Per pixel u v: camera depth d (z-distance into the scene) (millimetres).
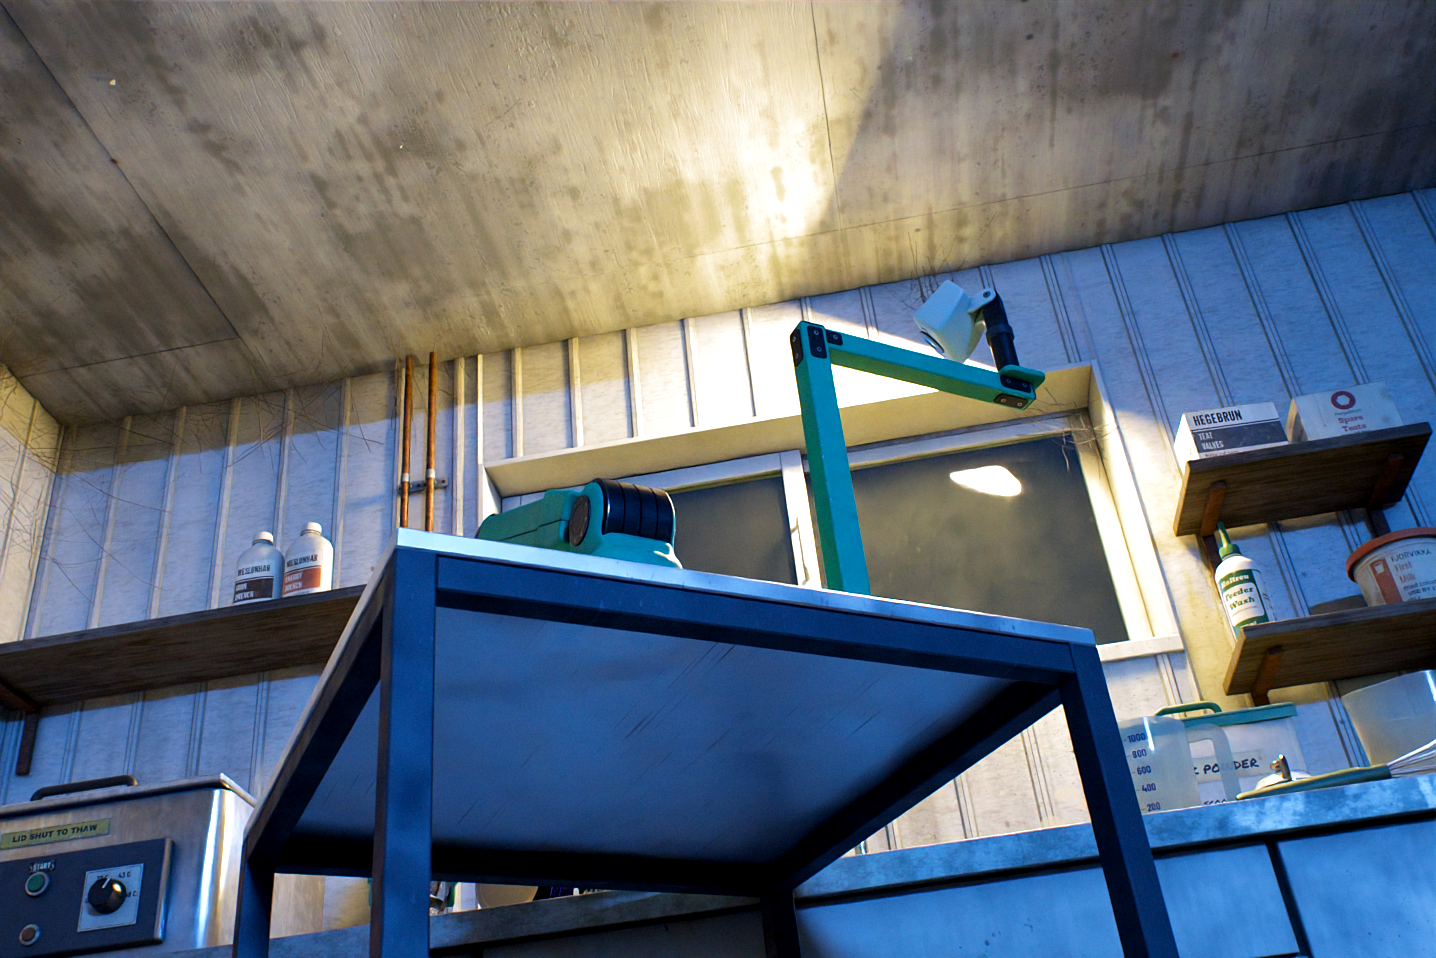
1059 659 1142
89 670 2547
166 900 1778
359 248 2651
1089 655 1157
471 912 1633
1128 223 2788
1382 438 2260
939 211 2711
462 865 1416
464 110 2399
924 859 1582
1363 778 1600
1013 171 2639
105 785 1939
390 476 2818
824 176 2607
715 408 2779
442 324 2853
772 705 1206
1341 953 1487
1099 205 2737
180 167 2447
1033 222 2761
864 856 1595
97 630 2461
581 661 1104
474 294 2787
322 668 2605
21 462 2844
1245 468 2293
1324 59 2479
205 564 2775
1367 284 2689
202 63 2271
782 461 2813
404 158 2476
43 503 2899
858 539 1456
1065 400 2772
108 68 2263
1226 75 2489
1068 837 1570
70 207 2501
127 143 2393
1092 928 1541
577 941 1624
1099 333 2728
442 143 2456
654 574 1016
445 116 2407
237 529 2808
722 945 1595
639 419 2789
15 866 1820
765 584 1054
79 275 2644
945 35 2360
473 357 2948
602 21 2274
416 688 890
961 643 1106
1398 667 2262
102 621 2742
